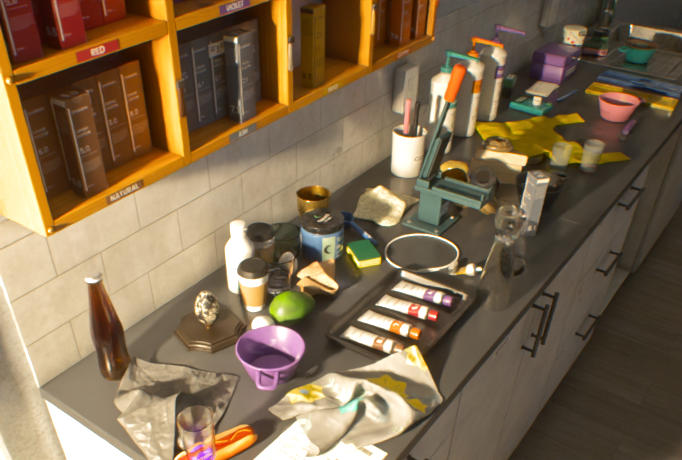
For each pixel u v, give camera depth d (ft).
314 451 3.767
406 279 4.989
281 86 4.322
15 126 2.926
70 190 3.526
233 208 5.024
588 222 5.613
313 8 4.269
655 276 10.240
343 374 4.235
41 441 4.438
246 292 4.620
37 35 2.879
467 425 5.017
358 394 4.103
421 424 3.918
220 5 3.573
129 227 4.270
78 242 3.993
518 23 7.859
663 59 8.831
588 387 8.433
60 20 2.934
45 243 3.808
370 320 4.587
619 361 8.790
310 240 5.094
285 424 3.938
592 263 6.574
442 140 5.088
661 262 10.528
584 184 6.127
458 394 4.453
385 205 5.735
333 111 5.554
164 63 3.508
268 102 4.411
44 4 2.904
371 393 4.086
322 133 5.555
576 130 7.048
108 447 4.013
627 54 8.694
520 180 5.885
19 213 3.337
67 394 4.161
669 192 9.360
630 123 6.981
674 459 7.531
